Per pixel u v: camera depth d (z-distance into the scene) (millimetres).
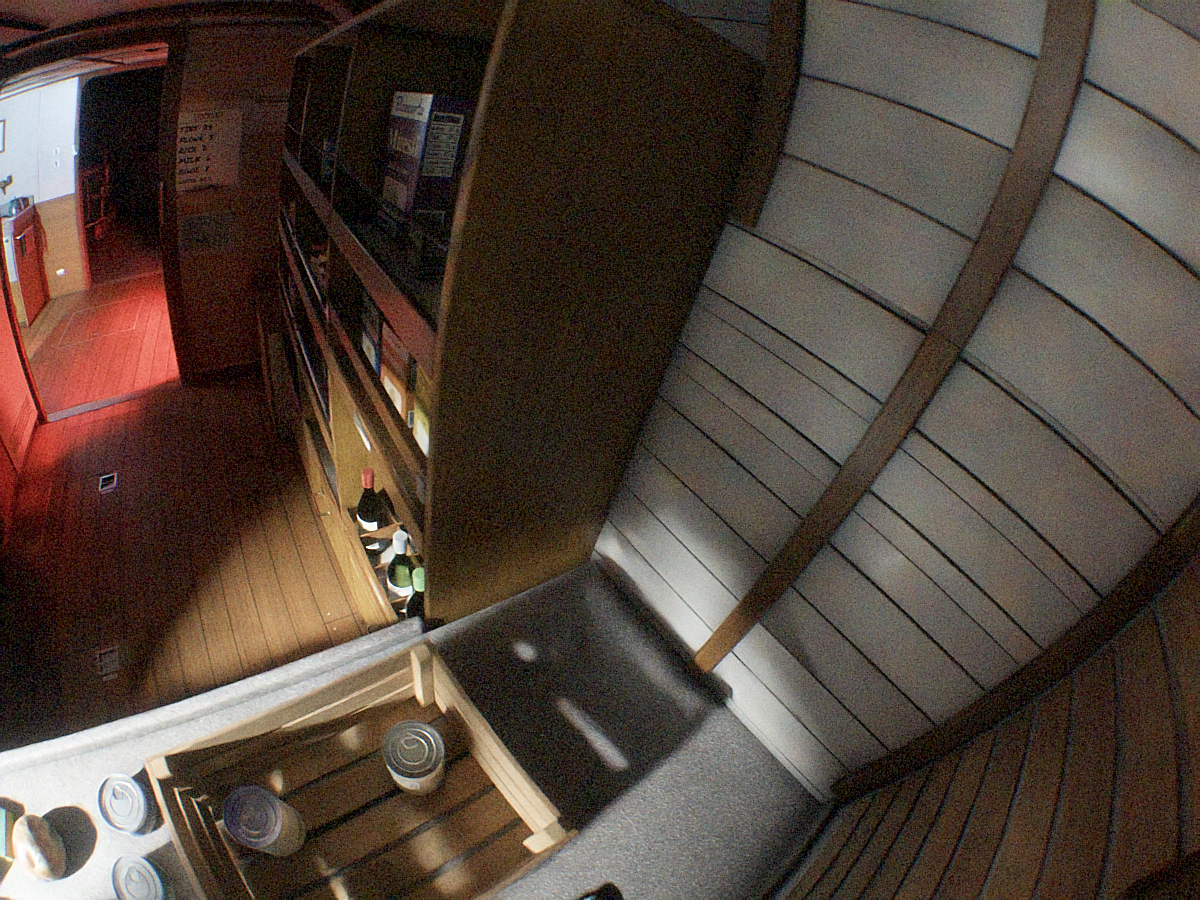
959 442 429
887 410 465
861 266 457
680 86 384
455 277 392
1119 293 256
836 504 535
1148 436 268
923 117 330
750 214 521
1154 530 276
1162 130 146
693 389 682
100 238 3139
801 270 516
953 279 386
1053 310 317
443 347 434
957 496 441
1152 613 254
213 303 1970
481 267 402
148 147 3620
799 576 617
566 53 302
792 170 474
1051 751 270
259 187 1774
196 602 1329
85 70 1251
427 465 534
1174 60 93
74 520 1249
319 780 483
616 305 547
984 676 436
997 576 417
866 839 430
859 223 441
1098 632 315
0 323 933
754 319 581
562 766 620
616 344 594
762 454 621
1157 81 121
